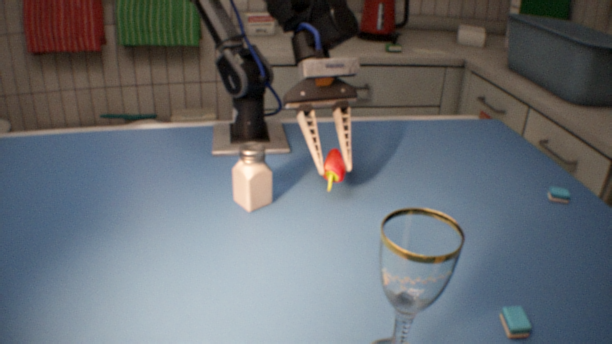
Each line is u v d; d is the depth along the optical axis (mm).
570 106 1232
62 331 448
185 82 2100
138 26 1828
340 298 531
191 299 516
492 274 576
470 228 672
